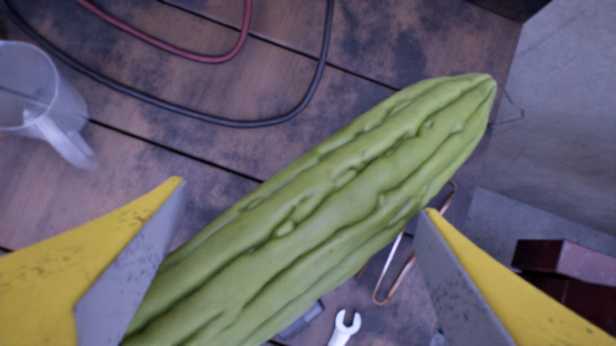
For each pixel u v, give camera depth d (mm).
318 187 125
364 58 484
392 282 455
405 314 452
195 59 460
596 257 532
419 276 459
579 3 503
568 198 1180
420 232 135
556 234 1372
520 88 724
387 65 485
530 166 1048
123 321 93
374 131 136
